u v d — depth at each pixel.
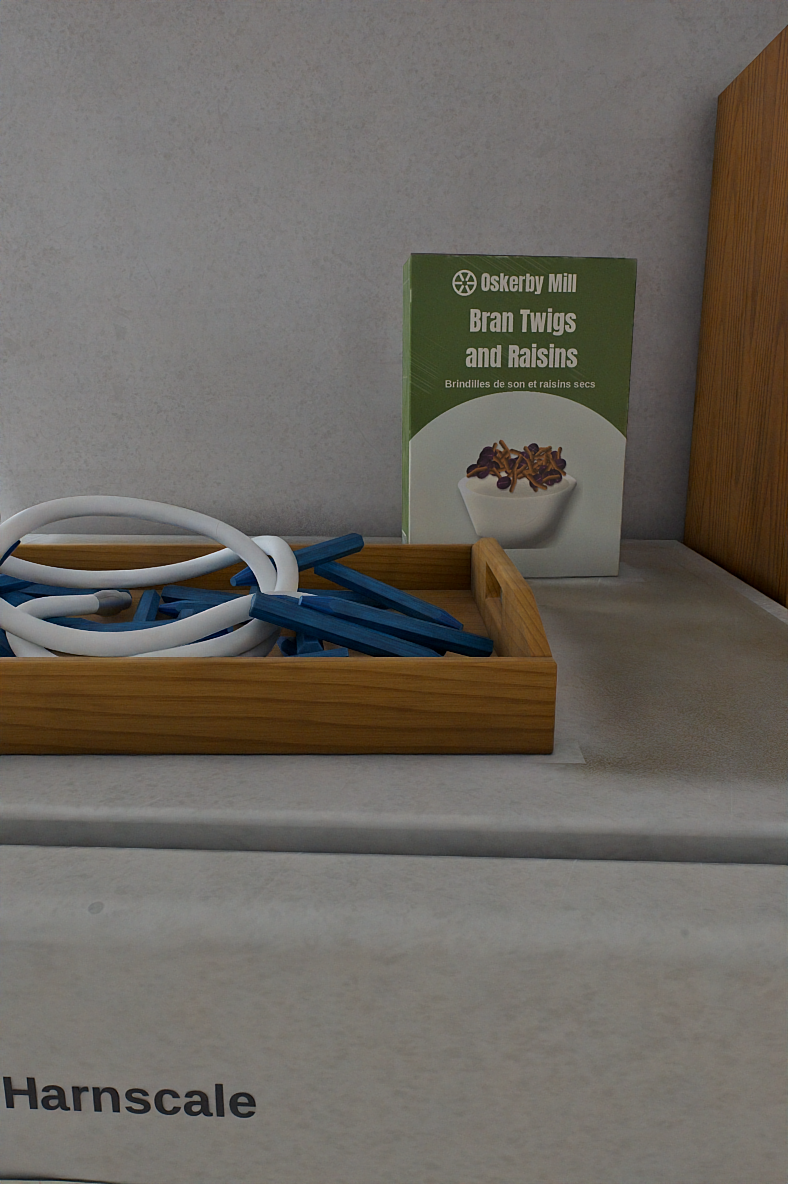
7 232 0.966
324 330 0.973
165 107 0.929
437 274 0.708
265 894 0.297
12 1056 0.299
